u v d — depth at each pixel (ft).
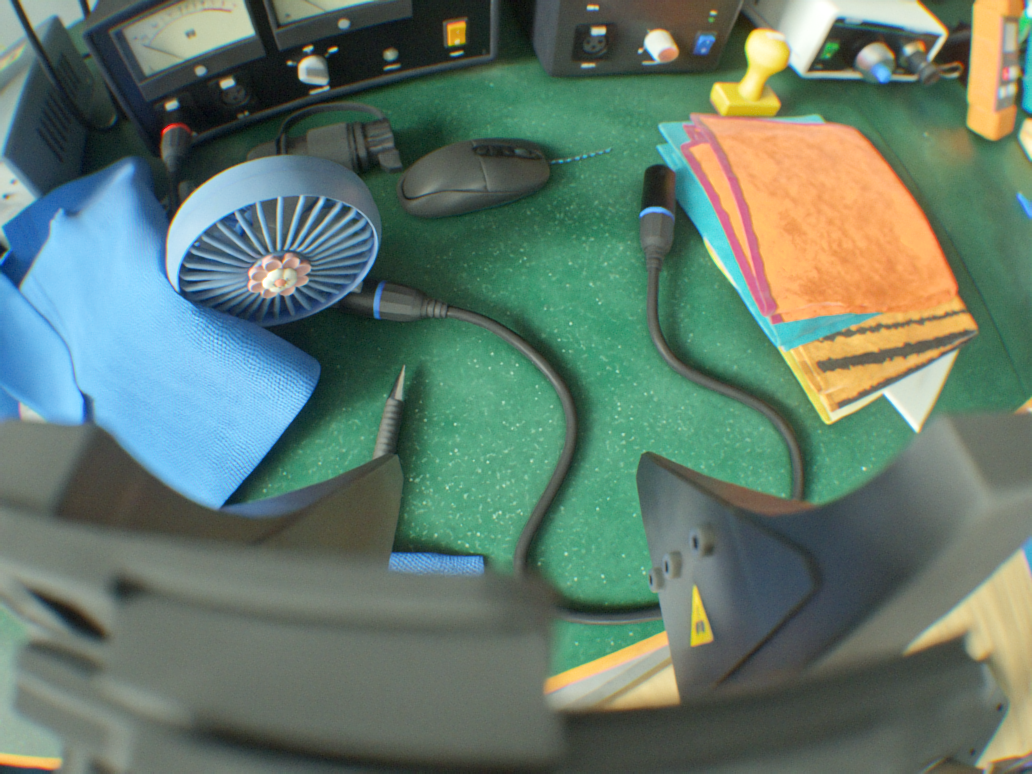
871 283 0.871
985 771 0.540
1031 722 0.757
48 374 0.797
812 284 0.859
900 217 0.924
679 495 0.378
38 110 0.754
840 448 0.862
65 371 0.786
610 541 0.802
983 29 0.938
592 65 1.060
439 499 0.813
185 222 0.566
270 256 0.651
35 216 0.779
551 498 0.802
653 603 0.773
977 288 1.006
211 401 0.755
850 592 0.173
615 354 0.900
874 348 0.882
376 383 0.868
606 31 0.964
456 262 0.944
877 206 0.939
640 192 1.013
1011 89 1.054
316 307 0.829
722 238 0.953
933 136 1.181
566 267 0.950
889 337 0.892
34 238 0.802
